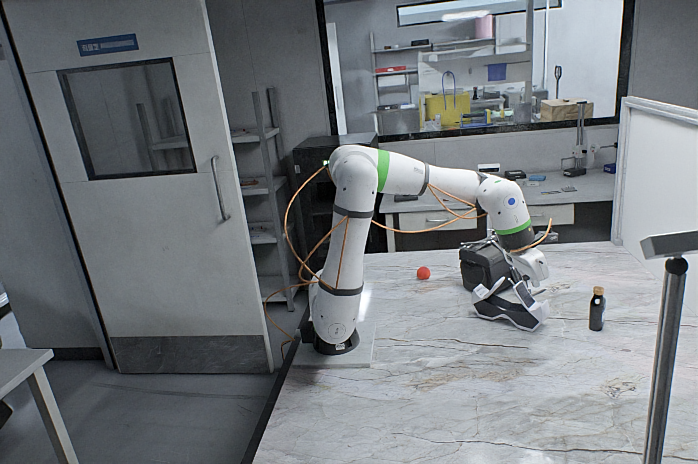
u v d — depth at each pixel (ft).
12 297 9.968
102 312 9.194
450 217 9.240
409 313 5.858
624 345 4.837
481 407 4.225
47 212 9.135
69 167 8.224
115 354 9.501
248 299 8.621
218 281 8.581
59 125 7.981
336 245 4.217
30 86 7.817
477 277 6.011
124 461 7.445
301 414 4.381
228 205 8.040
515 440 3.840
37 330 10.179
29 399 9.207
